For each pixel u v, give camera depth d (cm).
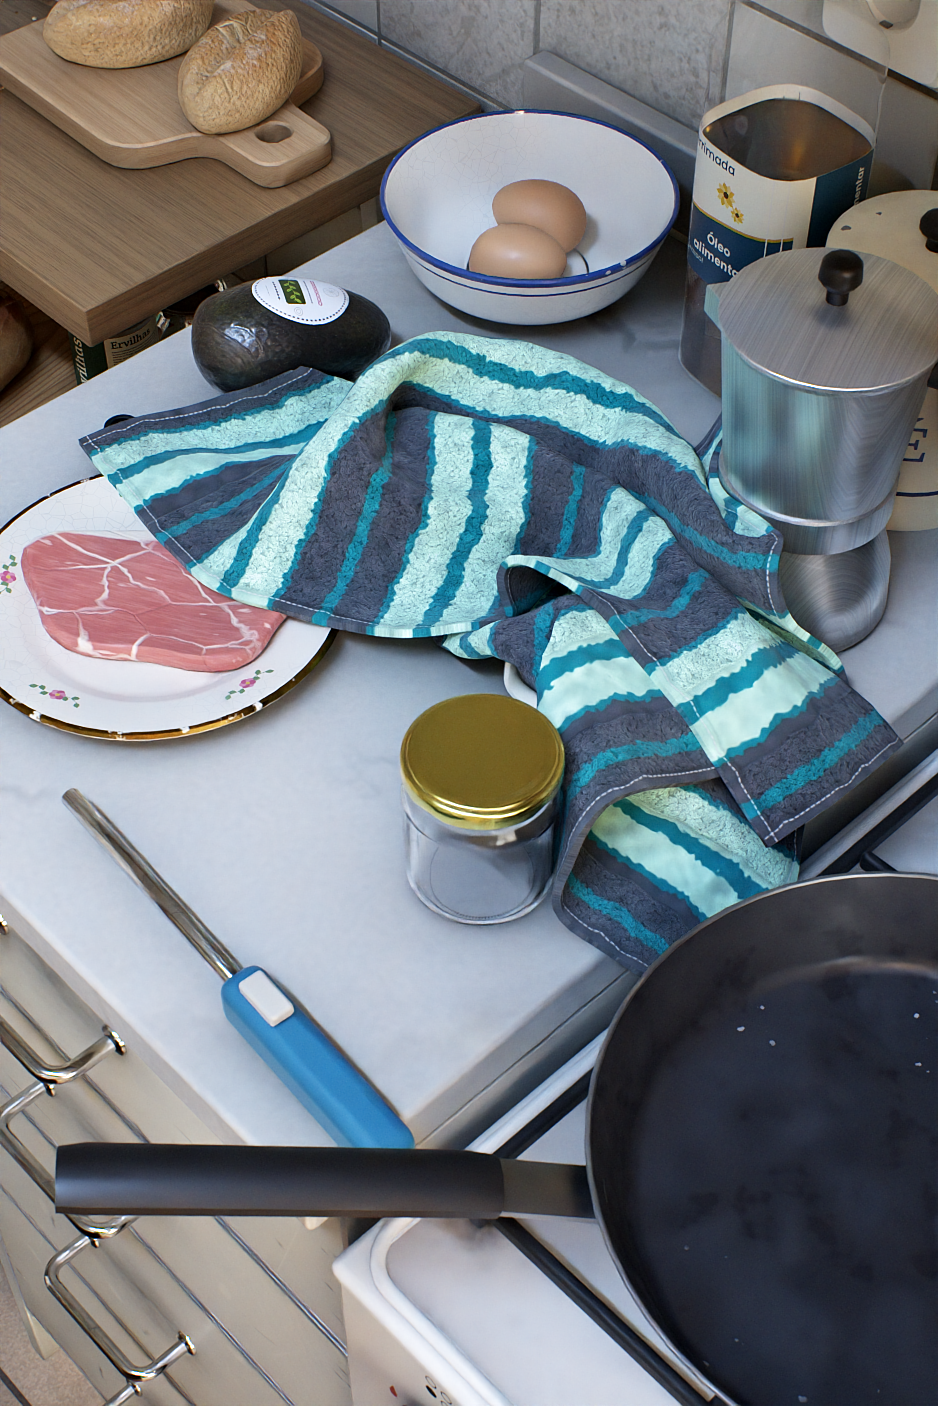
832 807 97.3
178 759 94.6
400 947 87.5
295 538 98.8
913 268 97.1
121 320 119.7
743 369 88.3
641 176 118.0
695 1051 83.6
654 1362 75.2
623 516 98.2
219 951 85.0
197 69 124.2
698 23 114.9
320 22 138.7
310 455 98.6
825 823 97.8
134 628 97.9
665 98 120.1
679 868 89.6
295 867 90.4
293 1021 82.0
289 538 98.8
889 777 100.7
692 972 83.1
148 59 130.8
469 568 99.2
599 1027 91.6
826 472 90.3
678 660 89.5
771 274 90.6
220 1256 103.5
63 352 162.3
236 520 102.4
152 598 99.3
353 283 119.1
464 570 99.1
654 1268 77.2
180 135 126.2
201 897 89.3
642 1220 78.5
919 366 86.8
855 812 100.0
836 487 91.1
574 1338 80.2
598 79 122.8
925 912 85.1
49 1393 166.8
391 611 98.2
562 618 89.7
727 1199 79.2
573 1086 83.1
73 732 93.7
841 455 89.4
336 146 128.6
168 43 130.6
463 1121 86.4
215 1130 83.9
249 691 95.5
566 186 121.3
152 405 111.6
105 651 97.4
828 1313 76.0
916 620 100.8
